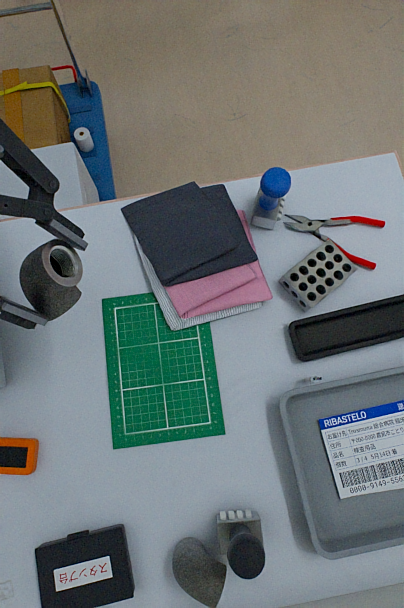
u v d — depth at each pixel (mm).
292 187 494
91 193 1072
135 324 453
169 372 439
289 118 1442
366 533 390
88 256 477
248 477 414
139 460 420
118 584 379
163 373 439
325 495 406
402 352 442
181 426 425
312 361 441
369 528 395
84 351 449
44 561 385
